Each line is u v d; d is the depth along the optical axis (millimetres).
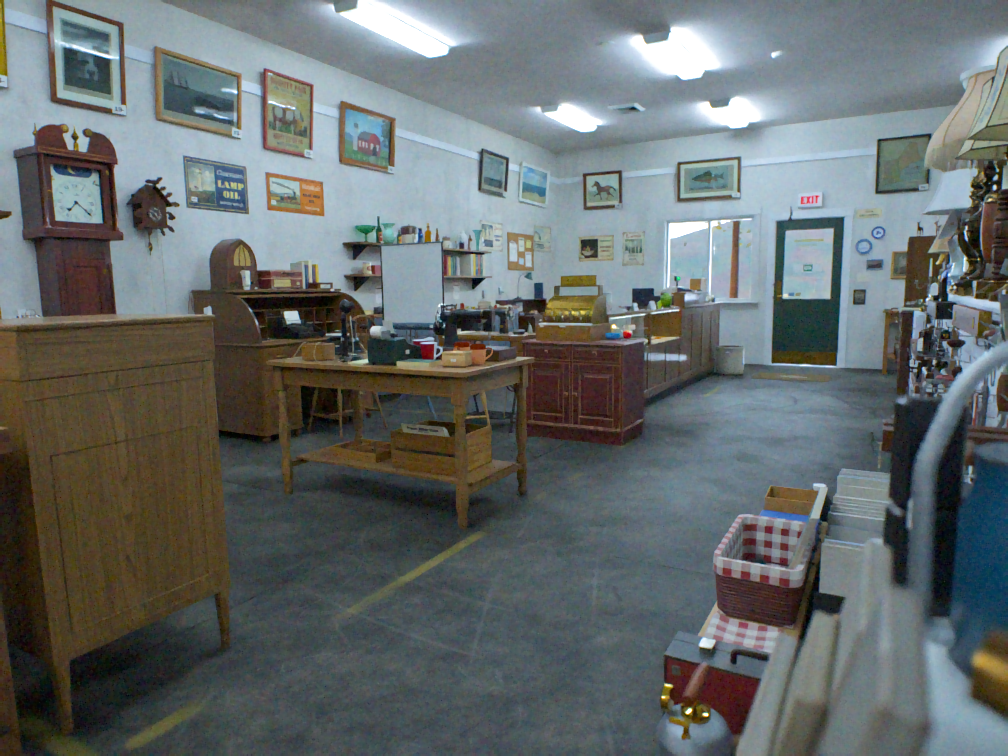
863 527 1909
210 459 2044
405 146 7502
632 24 5543
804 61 6503
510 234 9653
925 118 8299
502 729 1728
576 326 4887
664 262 10163
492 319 3518
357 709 1819
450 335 3626
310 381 3579
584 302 4995
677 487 3797
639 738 1683
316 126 6336
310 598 2488
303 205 6251
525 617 2321
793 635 1783
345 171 6707
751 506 3448
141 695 1890
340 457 3789
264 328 5446
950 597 746
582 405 4923
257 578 2668
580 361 4880
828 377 8140
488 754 1634
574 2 5098
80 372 1691
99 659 2080
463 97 7604
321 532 3172
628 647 2115
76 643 1720
